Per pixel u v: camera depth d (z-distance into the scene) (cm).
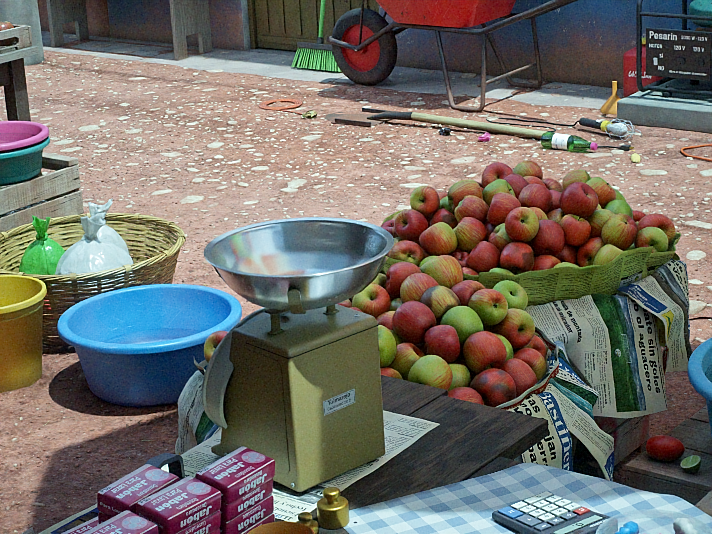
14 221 530.8
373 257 231.4
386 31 776.5
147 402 448.6
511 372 303.1
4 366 463.2
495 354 300.5
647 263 367.0
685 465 346.6
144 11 940.0
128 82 847.4
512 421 260.0
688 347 369.4
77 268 492.1
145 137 734.7
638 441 405.8
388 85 805.6
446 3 739.5
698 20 692.3
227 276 232.1
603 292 362.4
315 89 806.6
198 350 446.6
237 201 633.4
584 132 701.9
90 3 963.7
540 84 779.7
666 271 375.2
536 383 304.2
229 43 908.8
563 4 757.0
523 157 671.3
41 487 408.8
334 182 652.1
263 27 900.8
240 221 609.7
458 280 325.1
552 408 300.2
